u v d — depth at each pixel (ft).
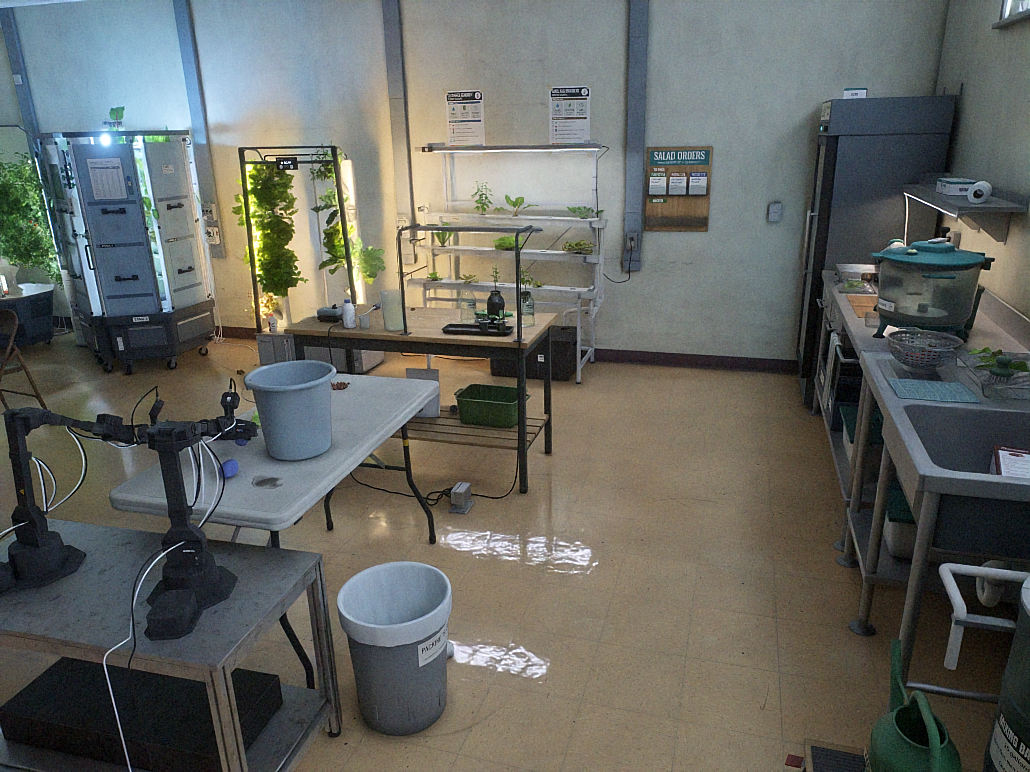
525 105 17.757
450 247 18.225
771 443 14.058
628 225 17.814
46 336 21.575
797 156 16.433
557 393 16.981
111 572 6.660
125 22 20.069
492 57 17.624
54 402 17.173
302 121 19.514
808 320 15.109
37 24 20.864
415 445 14.348
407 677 7.188
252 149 17.966
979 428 7.577
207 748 6.296
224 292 21.926
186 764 6.334
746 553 10.477
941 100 13.270
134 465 13.763
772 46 15.899
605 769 7.007
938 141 13.481
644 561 10.342
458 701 7.885
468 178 18.723
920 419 7.716
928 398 7.838
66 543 7.157
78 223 17.882
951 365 8.913
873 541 8.441
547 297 19.123
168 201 18.458
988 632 8.750
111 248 17.988
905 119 13.519
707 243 17.567
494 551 10.675
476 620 9.181
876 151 13.812
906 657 6.788
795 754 7.123
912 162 13.703
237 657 5.702
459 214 18.567
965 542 6.385
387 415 9.133
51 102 21.551
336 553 10.720
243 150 17.674
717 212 17.283
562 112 17.558
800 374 15.701
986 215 10.538
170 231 18.596
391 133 18.775
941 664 8.254
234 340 22.026
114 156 17.397
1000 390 8.057
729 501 11.933
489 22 17.393
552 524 11.366
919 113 13.428
